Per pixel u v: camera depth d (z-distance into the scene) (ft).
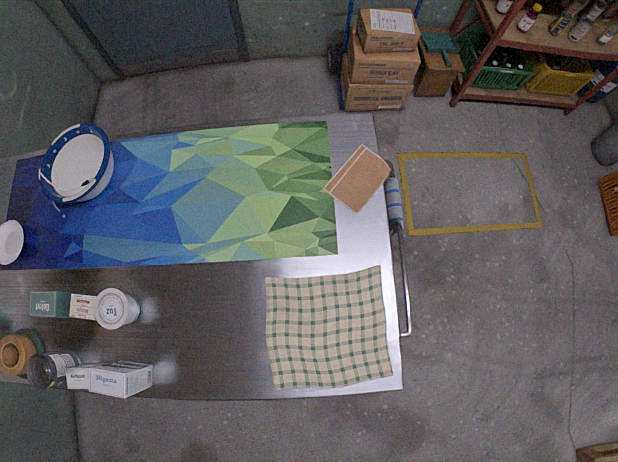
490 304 5.435
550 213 5.810
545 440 4.832
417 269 5.587
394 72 5.139
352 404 5.096
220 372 2.458
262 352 2.494
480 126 6.227
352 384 2.432
